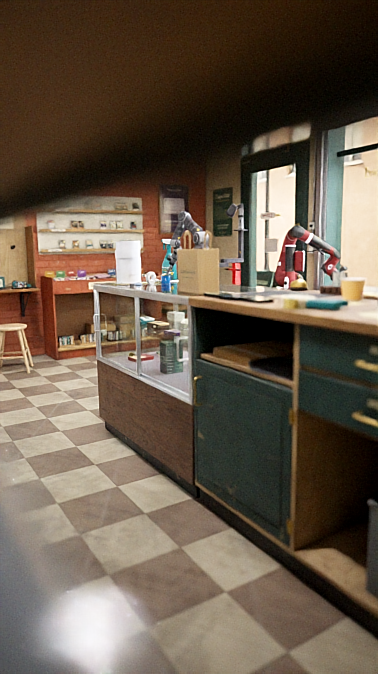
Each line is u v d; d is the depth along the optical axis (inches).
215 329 85.28
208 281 86.17
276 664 54.21
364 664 54.04
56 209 13.60
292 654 55.53
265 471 70.54
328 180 184.50
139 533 79.71
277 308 64.92
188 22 4.55
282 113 5.92
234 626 59.77
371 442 73.07
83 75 5.88
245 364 74.89
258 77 6.04
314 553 66.84
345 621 60.30
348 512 72.43
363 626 59.22
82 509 87.39
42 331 218.83
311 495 67.61
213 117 7.09
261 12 4.38
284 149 5.95
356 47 4.95
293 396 64.36
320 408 60.13
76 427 128.09
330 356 57.93
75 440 119.27
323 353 58.82
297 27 4.69
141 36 4.83
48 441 118.93
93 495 92.33
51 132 8.67
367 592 59.14
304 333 61.17
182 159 7.90
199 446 85.79
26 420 133.99
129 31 4.72
